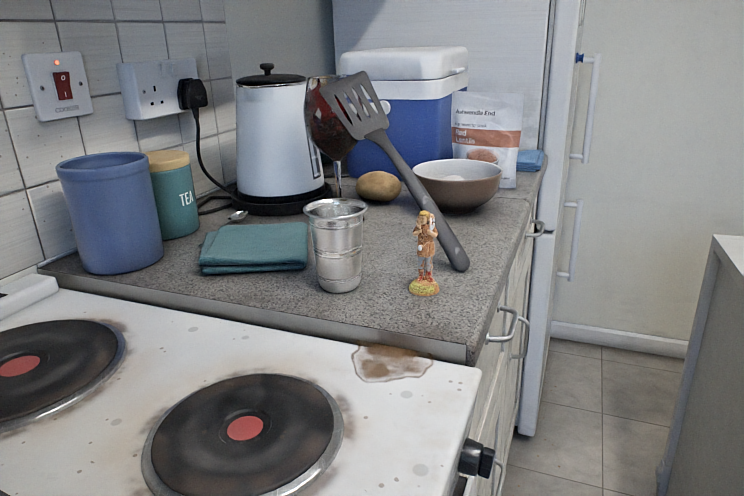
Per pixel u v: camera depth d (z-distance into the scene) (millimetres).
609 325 2104
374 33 1349
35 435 442
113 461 412
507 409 1293
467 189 823
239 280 668
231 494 368
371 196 932
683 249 1904
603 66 1792
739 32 1625
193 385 499
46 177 726
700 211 1840
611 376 1940
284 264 690
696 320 1214
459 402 464
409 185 691
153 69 838
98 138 797
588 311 2116
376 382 494
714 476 1061
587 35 1777
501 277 668
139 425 449
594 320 2120
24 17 675
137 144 868
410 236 793
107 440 433
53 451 424
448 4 1260
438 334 535
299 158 892
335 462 403
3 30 653
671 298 1979
